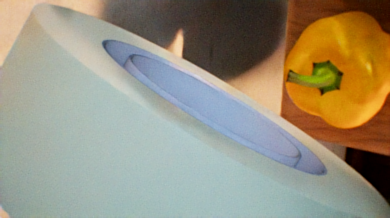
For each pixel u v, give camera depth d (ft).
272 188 0.269
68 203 0.276
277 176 0.279
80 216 0.274
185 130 0.267
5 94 0.306
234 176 0.266
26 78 0.297
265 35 1.791
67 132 0.278
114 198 0.271
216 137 0.284
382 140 1.251
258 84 1.816
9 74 0.310
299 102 1.075
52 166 0.279
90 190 0.273
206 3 1.432
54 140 0.280
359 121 1.048
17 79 0.302
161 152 0.266
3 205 0.289
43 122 0.284
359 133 1.263
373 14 1.176
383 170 3.190
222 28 1.531
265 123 0.386
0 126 0.301
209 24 1.465
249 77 1.745
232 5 1.557
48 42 0.293
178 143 0.265
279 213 0.273
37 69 0.293
